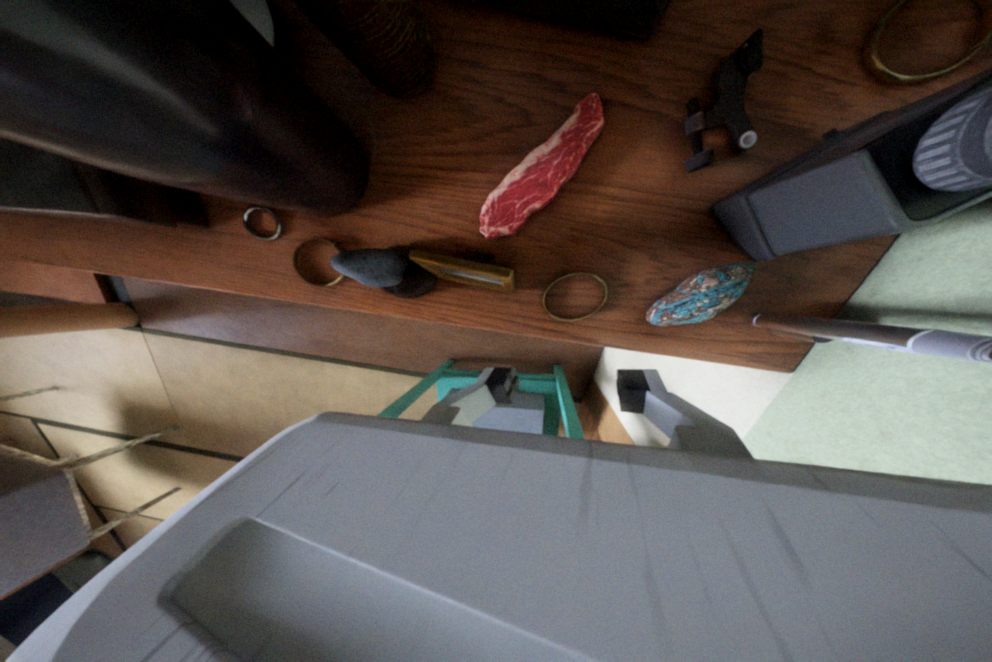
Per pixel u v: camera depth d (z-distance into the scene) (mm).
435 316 246
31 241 267
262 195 154
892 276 179
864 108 158
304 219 225
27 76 74
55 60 74
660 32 156
